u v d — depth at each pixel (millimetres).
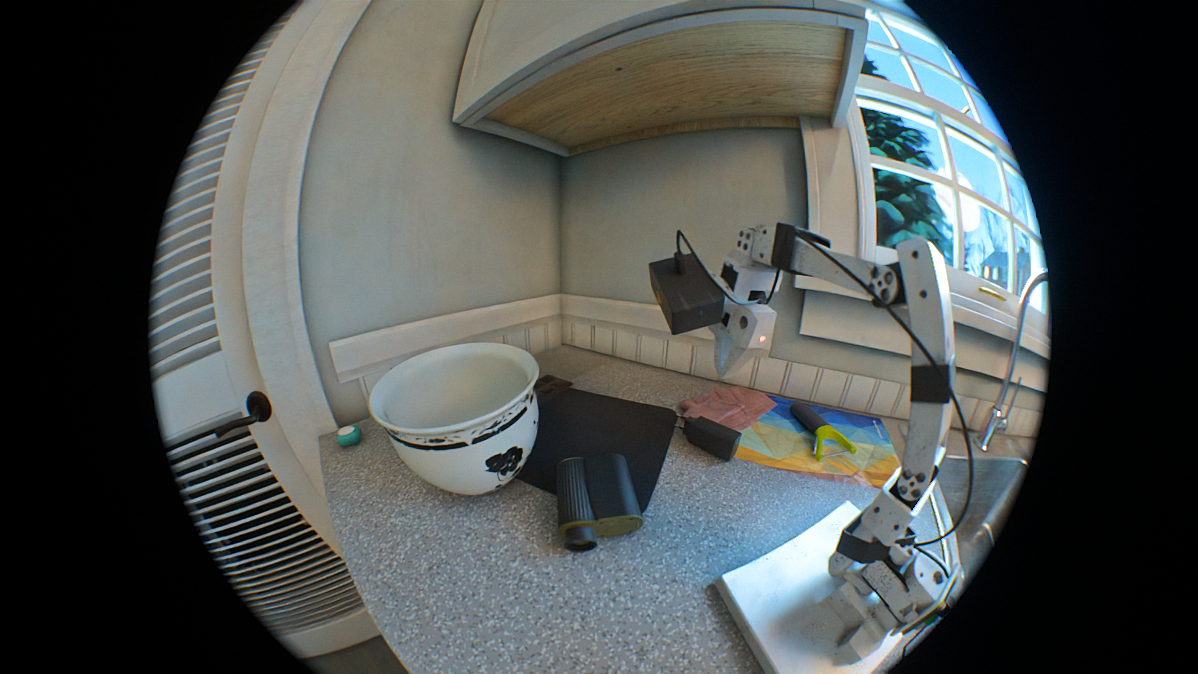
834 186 291
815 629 57
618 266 592
